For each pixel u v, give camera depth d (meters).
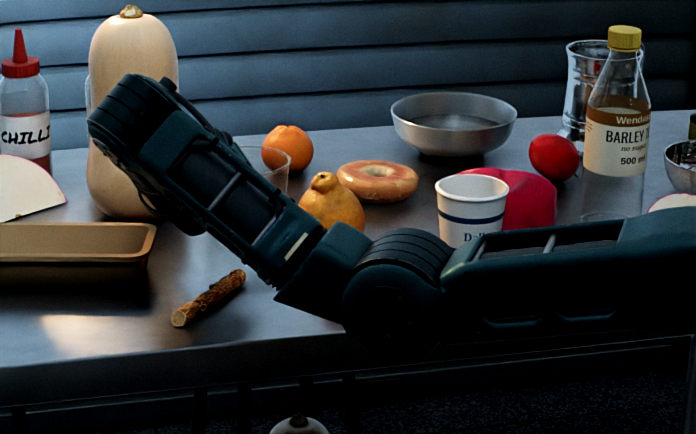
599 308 1.167
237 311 1.357
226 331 1.320
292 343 1.315
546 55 3.037
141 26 1.449
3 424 3.039
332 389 3.220
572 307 1.168
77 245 1.434
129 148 1.188
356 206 1.454
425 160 1.738
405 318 1.184
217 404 3.158
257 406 3.187
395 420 3.186
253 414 3.191
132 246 1.436
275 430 1.875
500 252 1.190
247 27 2.838
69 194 1.613
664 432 3.171
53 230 1.429
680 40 3.112
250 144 1.774
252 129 2.933
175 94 1.226
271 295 1.390
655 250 1.112
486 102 1.802
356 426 2.314
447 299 1.177
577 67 1.738
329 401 3.231
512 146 1.793
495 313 1.187
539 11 2.990
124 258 1.362
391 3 2.912
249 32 2.843
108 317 1.338
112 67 1.450
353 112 2.976
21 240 1.430
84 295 1.379
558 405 3.266
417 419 3.193
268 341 1.308
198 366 1.299
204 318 1.342
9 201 1.547
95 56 1.459
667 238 1.111
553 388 3.336
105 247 1.435
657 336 1.420
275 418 3.178
